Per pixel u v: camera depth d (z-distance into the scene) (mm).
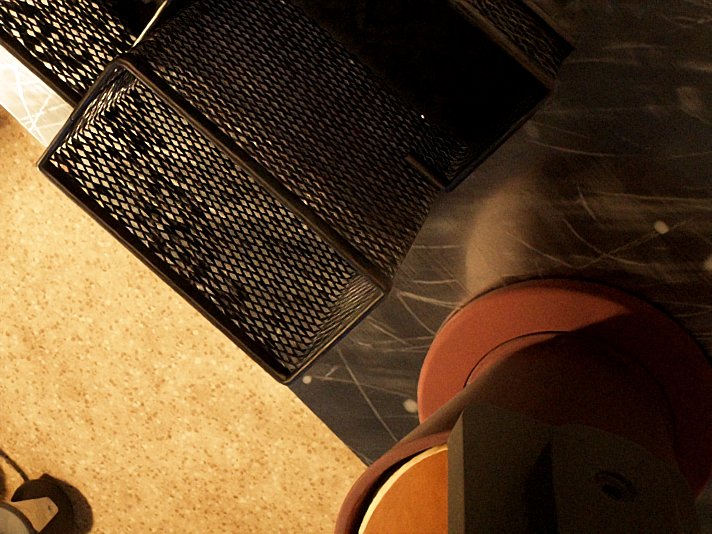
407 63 439
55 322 1792
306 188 382
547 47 398
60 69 444
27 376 1864
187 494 1826
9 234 1758
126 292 1711
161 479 1836
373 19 437
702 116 400
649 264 430
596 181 427
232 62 404
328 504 1717
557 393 399
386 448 517
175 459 1806
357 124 418
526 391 402
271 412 1691
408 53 437
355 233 380
